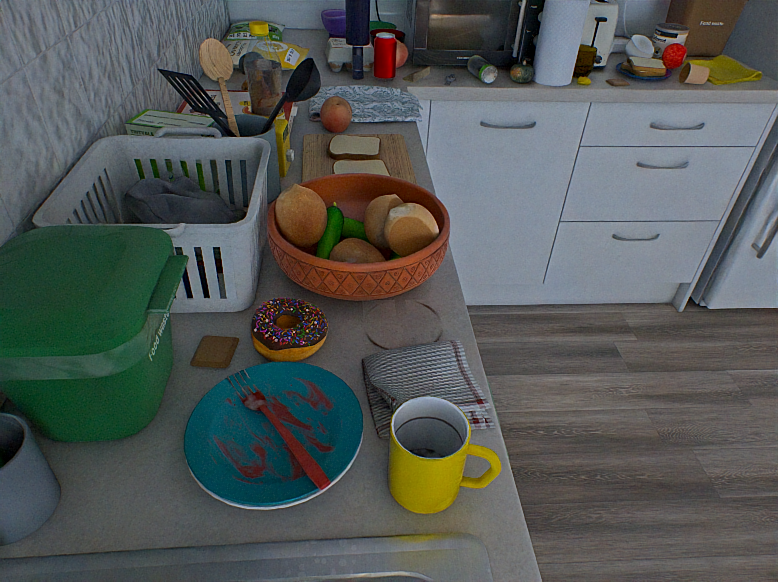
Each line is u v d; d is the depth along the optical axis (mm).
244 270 788
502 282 2169
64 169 834
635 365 2077
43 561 539
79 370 555
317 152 1241
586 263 2141
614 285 2299
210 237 737
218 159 948
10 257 603
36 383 565
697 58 2003
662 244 2112
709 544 1549
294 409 682
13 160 709
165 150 933
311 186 935
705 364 2098
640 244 2104
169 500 596
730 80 1784
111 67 1009
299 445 617
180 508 589
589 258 2127
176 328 802
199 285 791
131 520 577
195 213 872
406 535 573
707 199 2003
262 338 737
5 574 530
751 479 1717
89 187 852
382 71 1657
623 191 1957
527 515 1588
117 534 565
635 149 1861
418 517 592
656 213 2024
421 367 735
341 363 762
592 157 1867
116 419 621
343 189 970
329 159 1217
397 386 711
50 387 571
